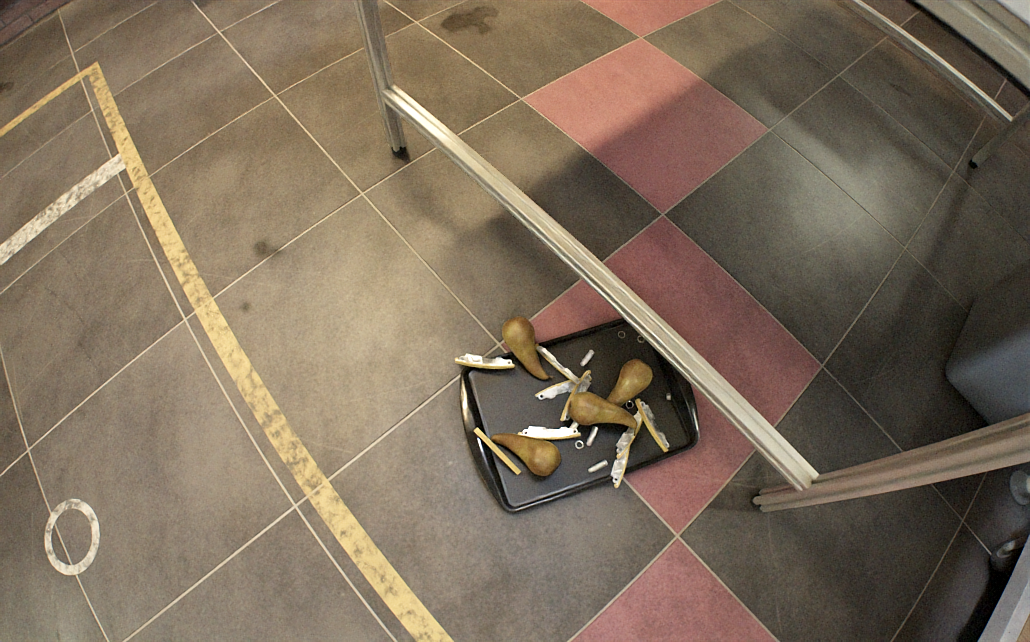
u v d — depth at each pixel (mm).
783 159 1234
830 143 1275
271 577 797
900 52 1531
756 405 958
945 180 1258
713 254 1097
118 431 883
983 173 1292
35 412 884
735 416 730
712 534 856
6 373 916
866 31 1564
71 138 1219
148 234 1077
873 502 878
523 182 1157
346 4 1458
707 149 1229
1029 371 779
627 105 1281
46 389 907
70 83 1329
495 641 775
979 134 1376
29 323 969
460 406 915
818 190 1197
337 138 1203
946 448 442
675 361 782
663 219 1130
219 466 871
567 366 978
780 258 1102
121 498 829
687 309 1039
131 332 973
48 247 1058
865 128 1318
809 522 864
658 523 864
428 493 874
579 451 913
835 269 1099
